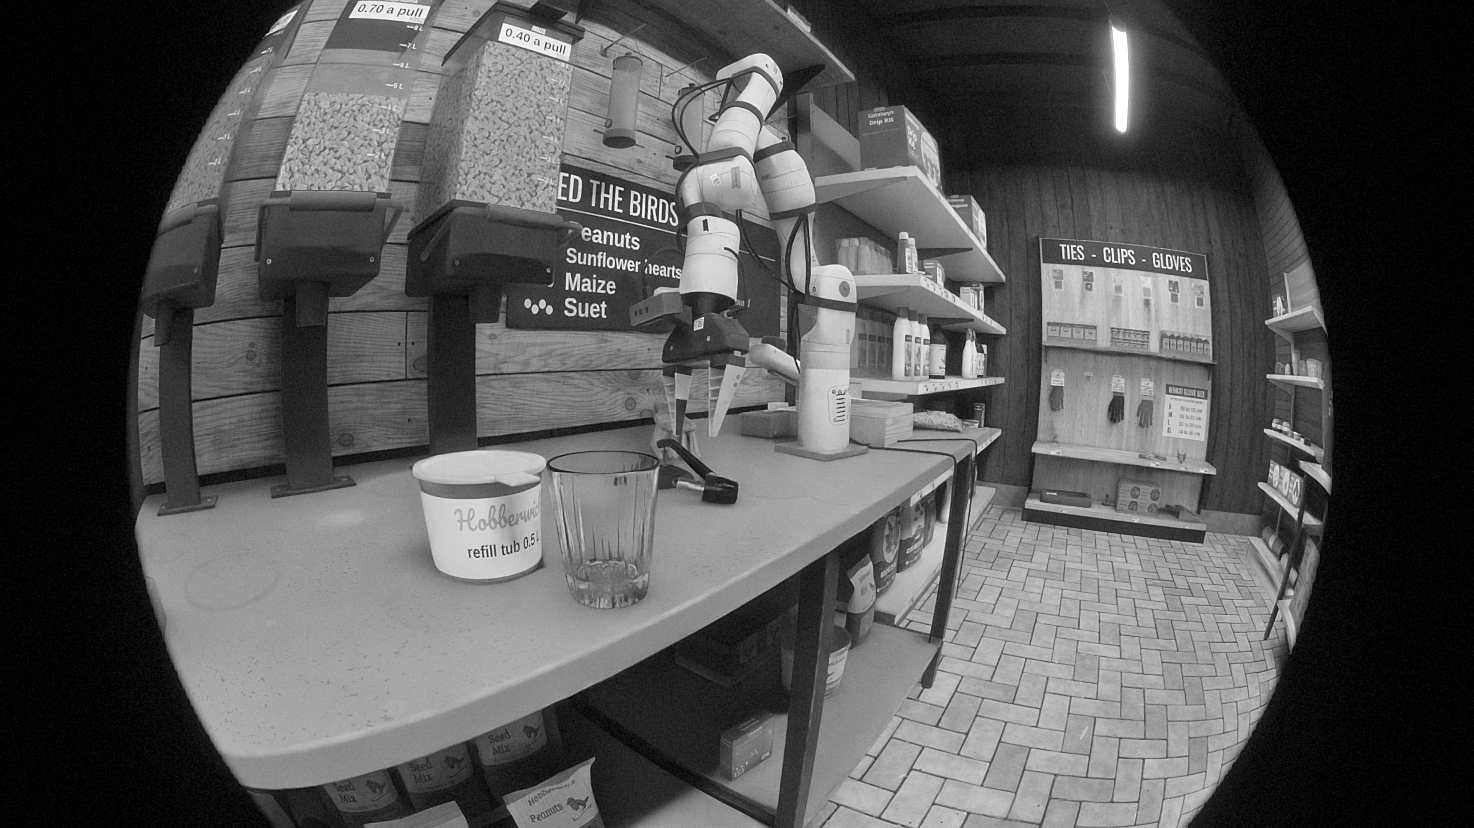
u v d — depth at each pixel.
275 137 0.457
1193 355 2.320
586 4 0.881
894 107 1.589
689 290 0.633
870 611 1.424
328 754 0.146
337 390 0.677
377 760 0.170
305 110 0.329
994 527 3.058
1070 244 2.949
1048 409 3.223
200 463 0.445
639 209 1.166
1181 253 2.363
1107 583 2.019
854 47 2.139
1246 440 2.153
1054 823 0.731
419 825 0.413
